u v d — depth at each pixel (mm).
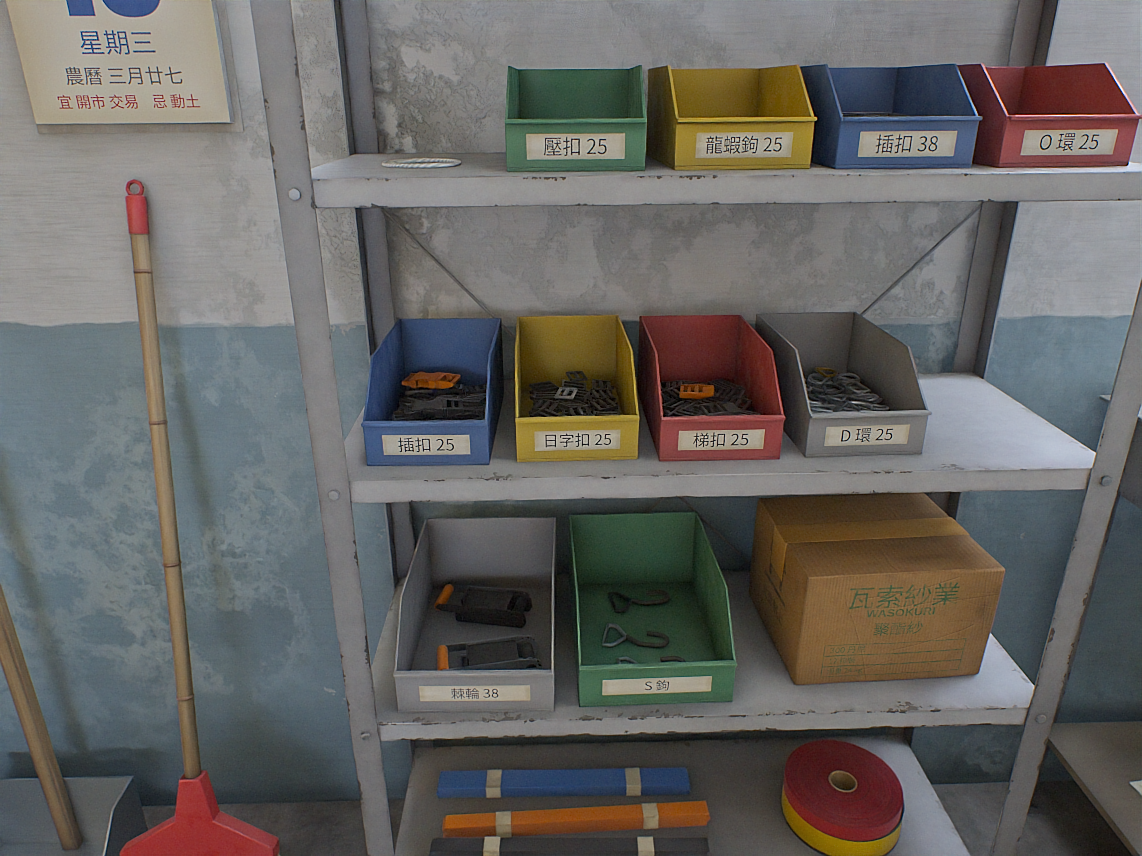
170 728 1471
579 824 1299
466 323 1114
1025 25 1054
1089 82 898
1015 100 1025
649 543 1286
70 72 1041
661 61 1075
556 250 1165
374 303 1167
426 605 1241
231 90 1070
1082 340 1240
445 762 1444
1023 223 1170
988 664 1129
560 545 1350
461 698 1038
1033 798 1531
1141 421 1165
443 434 920
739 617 1233
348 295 1181
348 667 990
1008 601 1419
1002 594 1413
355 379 1230
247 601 1373
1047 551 1382
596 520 1266
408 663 1100
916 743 1536
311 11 1041
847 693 1076
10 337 1190
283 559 1345
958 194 801
